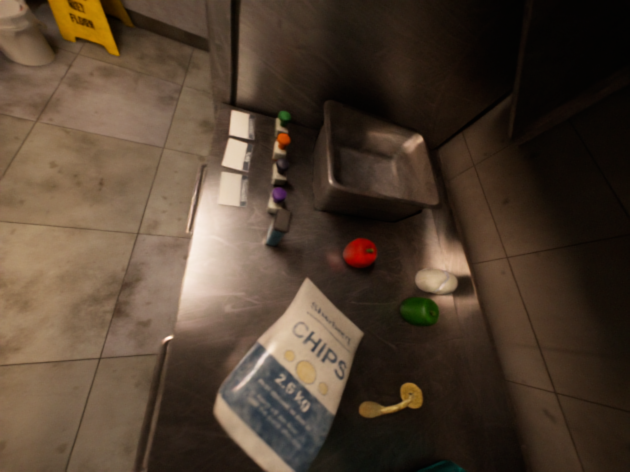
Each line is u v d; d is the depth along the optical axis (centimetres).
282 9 40.7
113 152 122.1
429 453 45.3
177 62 160.0
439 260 66.7
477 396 54.4
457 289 62.2
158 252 113.0
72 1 122.3
